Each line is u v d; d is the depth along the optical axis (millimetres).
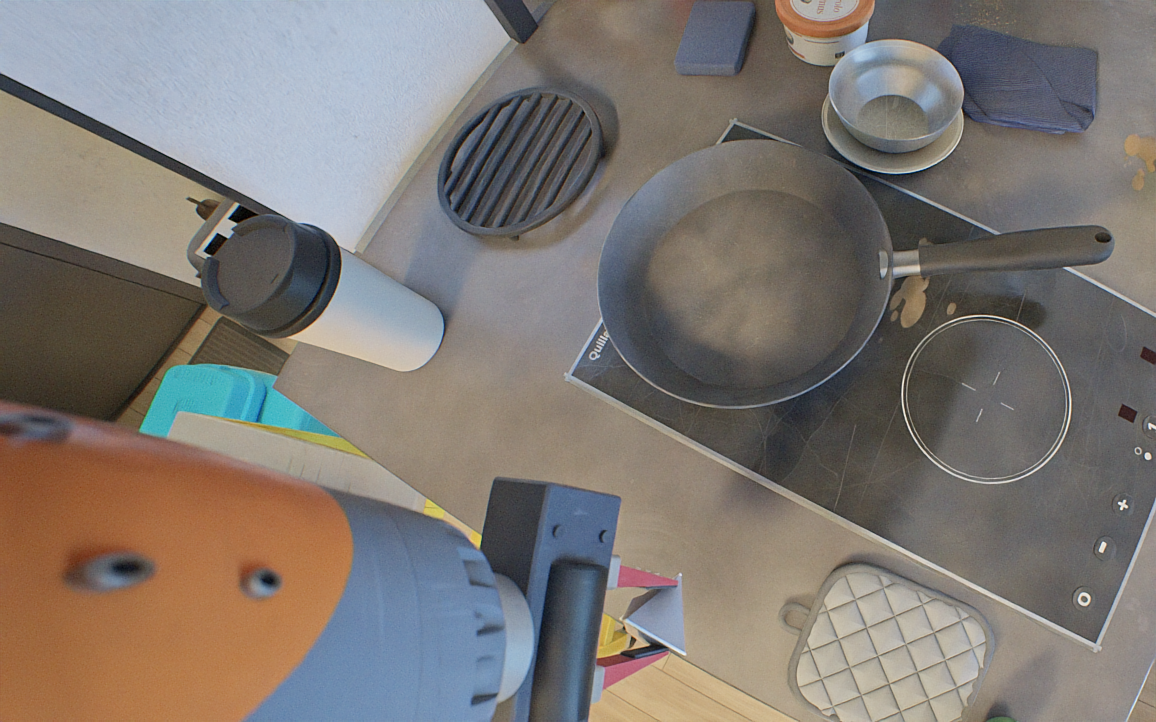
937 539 379
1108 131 440
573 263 417
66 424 73
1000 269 359
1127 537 380
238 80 301
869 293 388
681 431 391
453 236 423
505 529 193
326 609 94
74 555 64
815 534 385
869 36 455
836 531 385
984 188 428
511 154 435
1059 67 436
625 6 463
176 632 69
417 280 416
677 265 406
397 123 401
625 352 361
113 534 68
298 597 88
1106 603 372
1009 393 396
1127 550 378
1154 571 381
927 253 364
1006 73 432
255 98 310
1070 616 371
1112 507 382
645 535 384
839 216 407
